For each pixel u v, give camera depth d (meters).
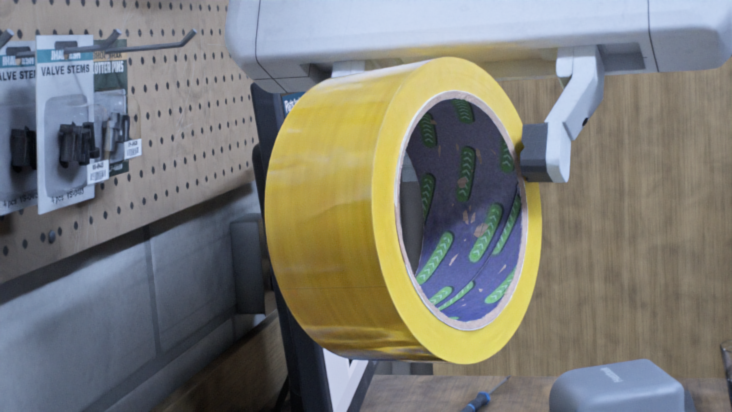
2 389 0.808
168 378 1.090
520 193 0.399
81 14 0.890
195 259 1.167
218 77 1.180
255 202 1.358
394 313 0.337
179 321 1.122
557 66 0.394
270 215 0.355
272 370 1.328
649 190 2.201
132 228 0.967
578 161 2.226
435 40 0.408
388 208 0.335
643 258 2.225
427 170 0.421
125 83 0.893
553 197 2.250
